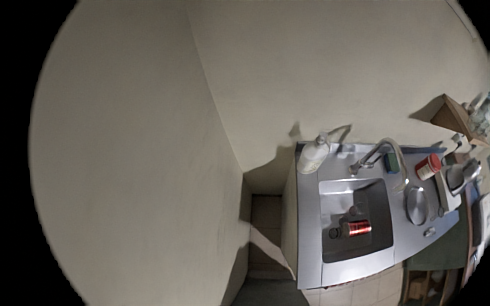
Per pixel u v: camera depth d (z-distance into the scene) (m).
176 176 0.227
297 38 0.238
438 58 0.160
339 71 0.292
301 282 0.331
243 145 0.584
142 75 0.130
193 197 0.284
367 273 0.314
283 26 0.218
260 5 0.183
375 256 0.344
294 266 0.432
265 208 1.278
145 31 0.107
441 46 0.126
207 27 0.214
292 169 0.681
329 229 0.547
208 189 0.366
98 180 0.077
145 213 0.142
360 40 0.216
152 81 0.152
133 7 0.067
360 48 0.231
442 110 0.279
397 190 0.270
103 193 0.081
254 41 0.248
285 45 0.254
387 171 0.515
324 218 0.575
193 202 0.282
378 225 0.478
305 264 0.364
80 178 0.054
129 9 0.063
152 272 0.118
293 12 0.192
